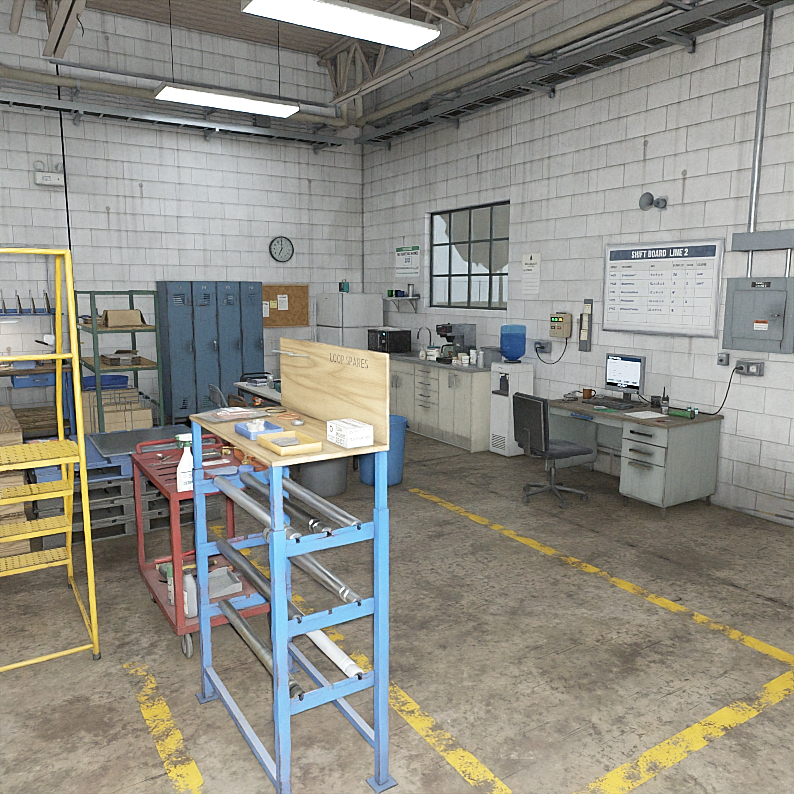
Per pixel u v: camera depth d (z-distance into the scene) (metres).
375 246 9.649
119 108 7.620
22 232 7.598
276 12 5.096
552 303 6.827
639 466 5.196
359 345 9.273
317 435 2.341
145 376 8.525
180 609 3.101
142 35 7.993
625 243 6.018
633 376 5.771
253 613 3.300
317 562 2.549
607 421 5.492
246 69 8.699
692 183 5.425
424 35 5.553
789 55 4.725
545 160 6.749
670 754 2.550
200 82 8.416
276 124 8.930
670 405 5.763
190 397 8.390
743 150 5.054
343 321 9.090
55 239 7.784
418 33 5.510
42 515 4.439
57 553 3.819
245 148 8.826
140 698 2.890
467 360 7.263
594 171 6.245
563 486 5.623
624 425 5.326
